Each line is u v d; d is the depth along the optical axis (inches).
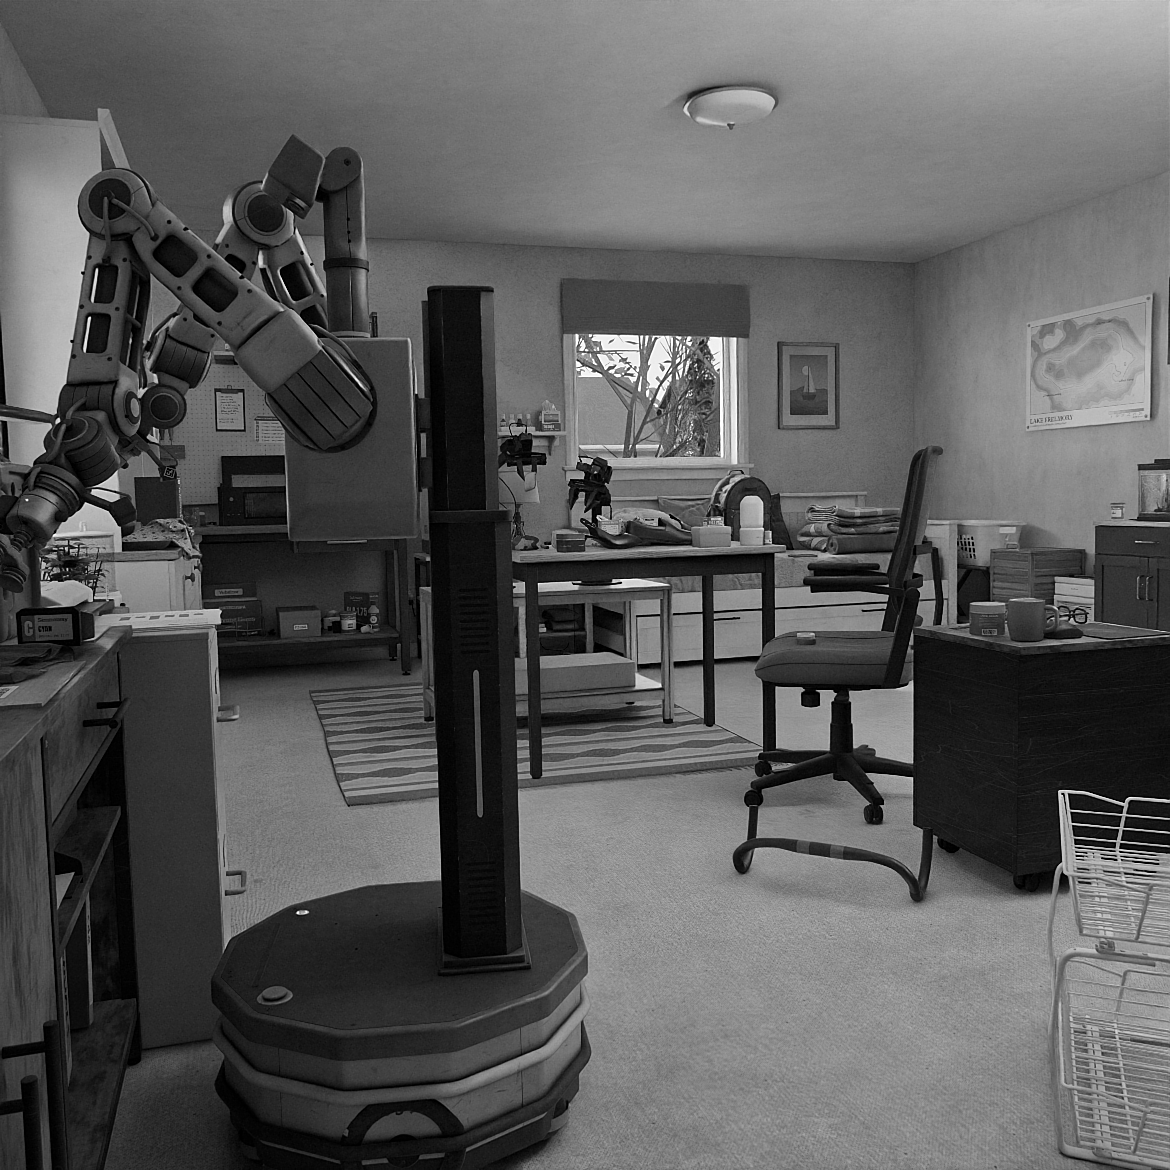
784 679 121.88
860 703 186.88
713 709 169.94
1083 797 97.36
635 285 261.00
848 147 187.31
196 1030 74.07
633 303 261.15
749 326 270.40
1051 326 236.01
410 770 146.68
